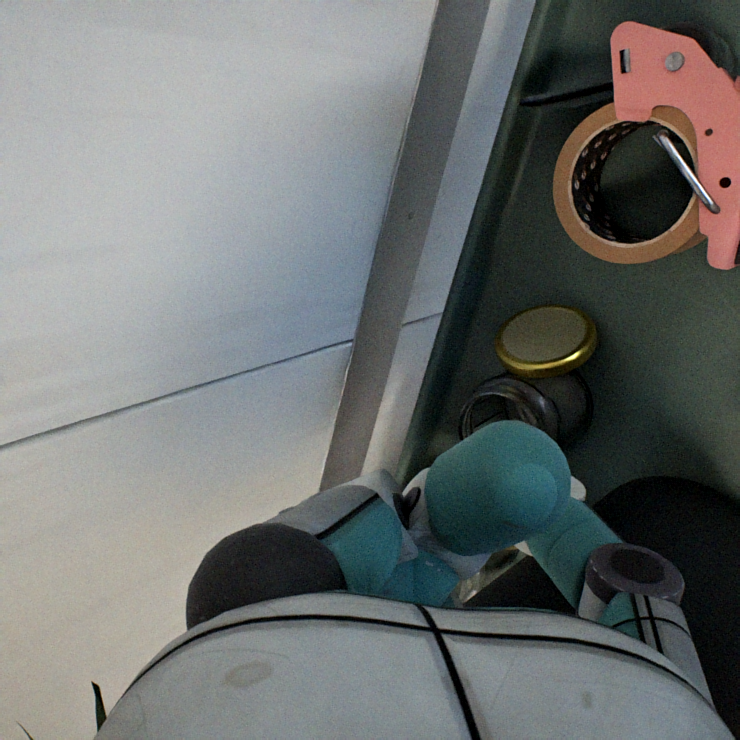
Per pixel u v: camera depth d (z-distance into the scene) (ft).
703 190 1.284
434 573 0.358
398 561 0.348
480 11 1.702
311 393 1.892
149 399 1.425
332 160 1.537
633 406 1.673
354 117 1.530
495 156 1.644
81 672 1.644
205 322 1.452
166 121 1.165
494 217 1.741
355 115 1.530
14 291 1.087
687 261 1.529
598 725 0.164
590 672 0.177
